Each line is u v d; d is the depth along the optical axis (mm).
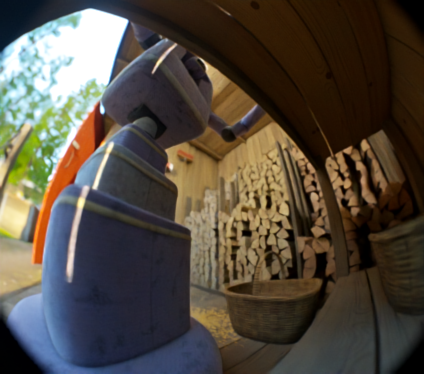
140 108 418
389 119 340
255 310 420
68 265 104
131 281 177
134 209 225
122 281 163
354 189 987
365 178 721
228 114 2054
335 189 908
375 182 696
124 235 193
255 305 428
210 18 203
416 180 227
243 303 462
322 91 353
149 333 160
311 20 169
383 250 128
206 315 665
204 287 1307
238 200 1792
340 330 110
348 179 836
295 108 434
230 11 187
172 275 266
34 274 338
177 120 505
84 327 79
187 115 498
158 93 396
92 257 135
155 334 168
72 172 1105
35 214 1112
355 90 308
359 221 512
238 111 1993
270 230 938
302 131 527
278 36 232
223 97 1820
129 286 170
